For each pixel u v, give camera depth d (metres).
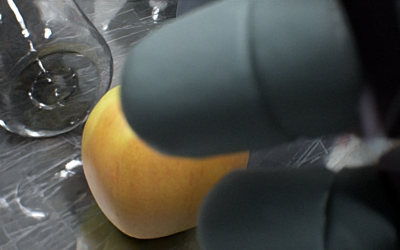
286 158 0.256
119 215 0.161
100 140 0.154
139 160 0.148
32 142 0.219
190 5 0.339
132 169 0.148
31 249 0.170
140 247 0.186
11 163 0.204
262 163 0.248
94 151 0.156
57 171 0.208
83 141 0.168
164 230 0.171
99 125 0.157
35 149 0.215
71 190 0.201
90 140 0.159
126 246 0.184
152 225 0.164
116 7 0.360
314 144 0.274
